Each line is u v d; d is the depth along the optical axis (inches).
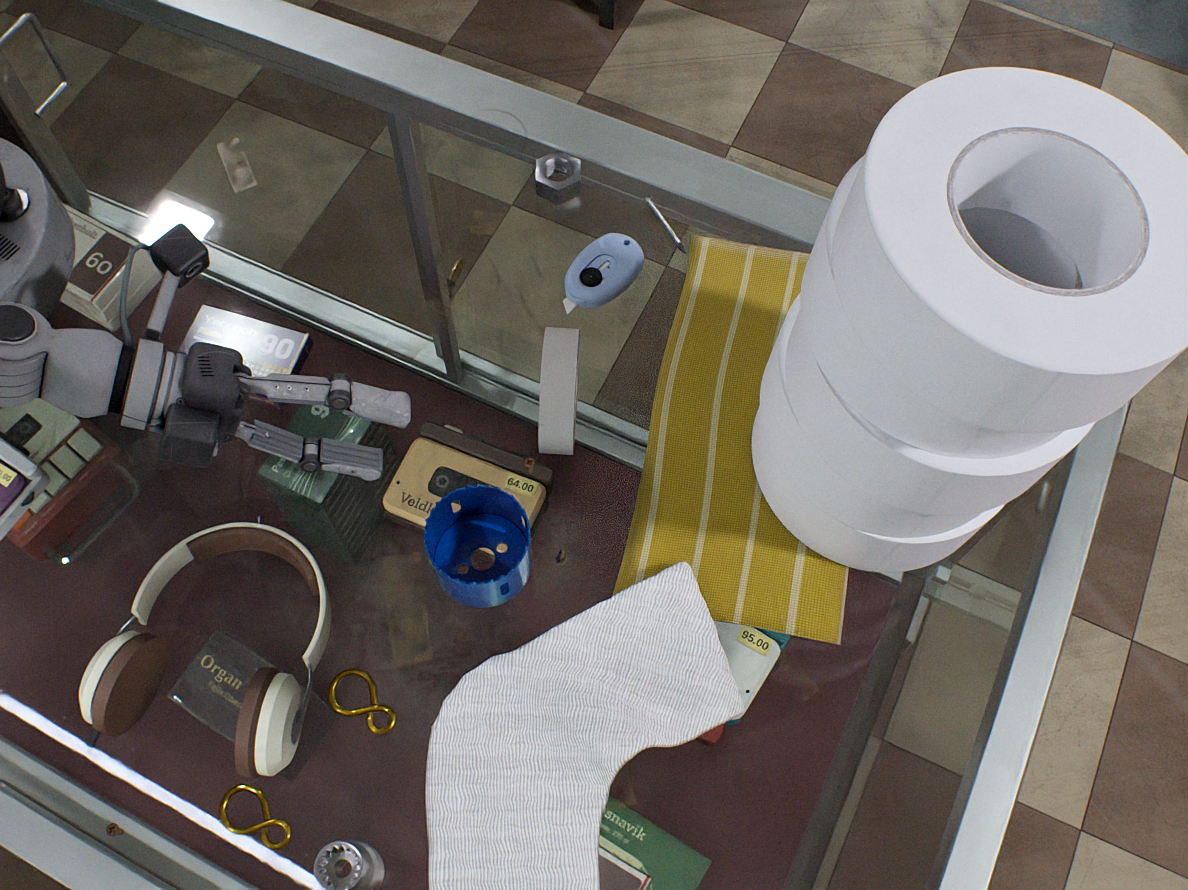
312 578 32.62
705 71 80.15
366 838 39.07
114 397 20.49
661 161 29.31
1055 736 58.51
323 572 43.62
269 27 31.69
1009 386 15.32
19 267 25.27
